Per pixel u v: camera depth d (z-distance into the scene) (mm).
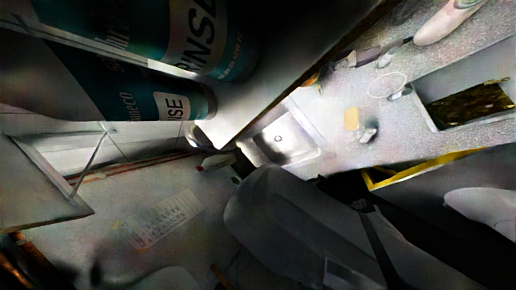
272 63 100
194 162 766
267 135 770
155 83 103
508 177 321
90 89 77
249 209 54
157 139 478
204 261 549
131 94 93
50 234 356
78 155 357
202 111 150
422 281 58
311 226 67
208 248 584
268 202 72
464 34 212
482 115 238
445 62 235
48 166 258
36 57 62
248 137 816
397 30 246
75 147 322
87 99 79
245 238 61
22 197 154
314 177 138
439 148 294
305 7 74
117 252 414
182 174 682
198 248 559
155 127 396
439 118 268
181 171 687
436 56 237
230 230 74
